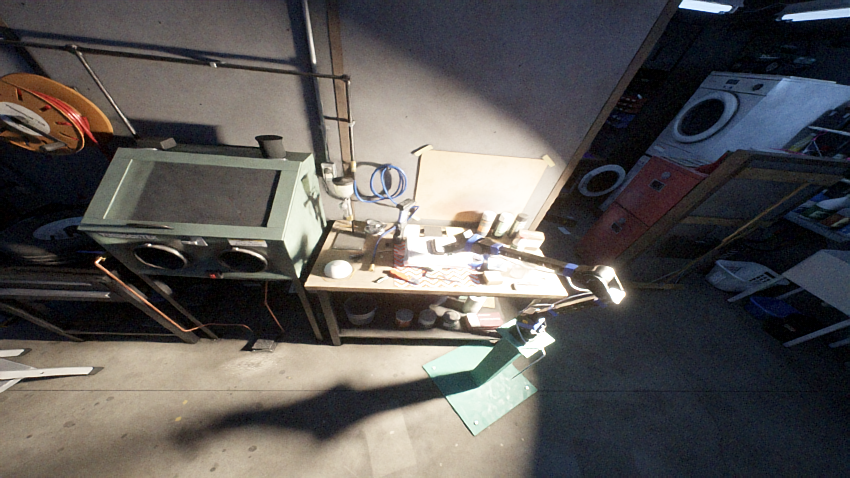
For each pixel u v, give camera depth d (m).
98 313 1.621
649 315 2.309
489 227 1.590
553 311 0.980
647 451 1.464
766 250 2.712
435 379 1.664
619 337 2.083
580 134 1.266
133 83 1.065
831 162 1.541
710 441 1.536
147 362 1.592
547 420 1.543
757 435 1.587
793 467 1.469
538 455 1.400
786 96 2.164
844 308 1.882
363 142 1.273
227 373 1.585
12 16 0.905
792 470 1.456
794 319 2.230
